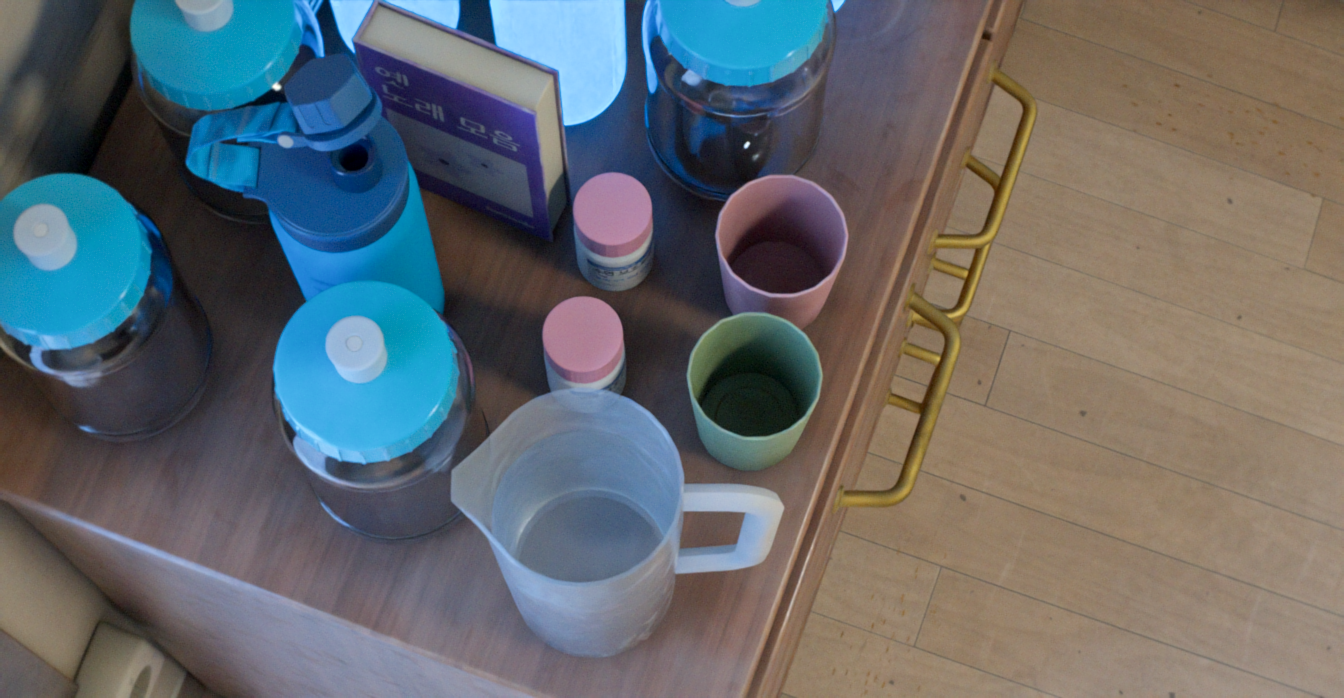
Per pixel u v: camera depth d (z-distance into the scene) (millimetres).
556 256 1253
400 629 1187
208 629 1519
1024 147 1472
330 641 1352
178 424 1223
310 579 1196
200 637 1579
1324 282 2035
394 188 1064
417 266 1140
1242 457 1983
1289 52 2109
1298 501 1970
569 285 1248
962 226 2053
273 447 1219
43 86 1204
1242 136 2082
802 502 1208
